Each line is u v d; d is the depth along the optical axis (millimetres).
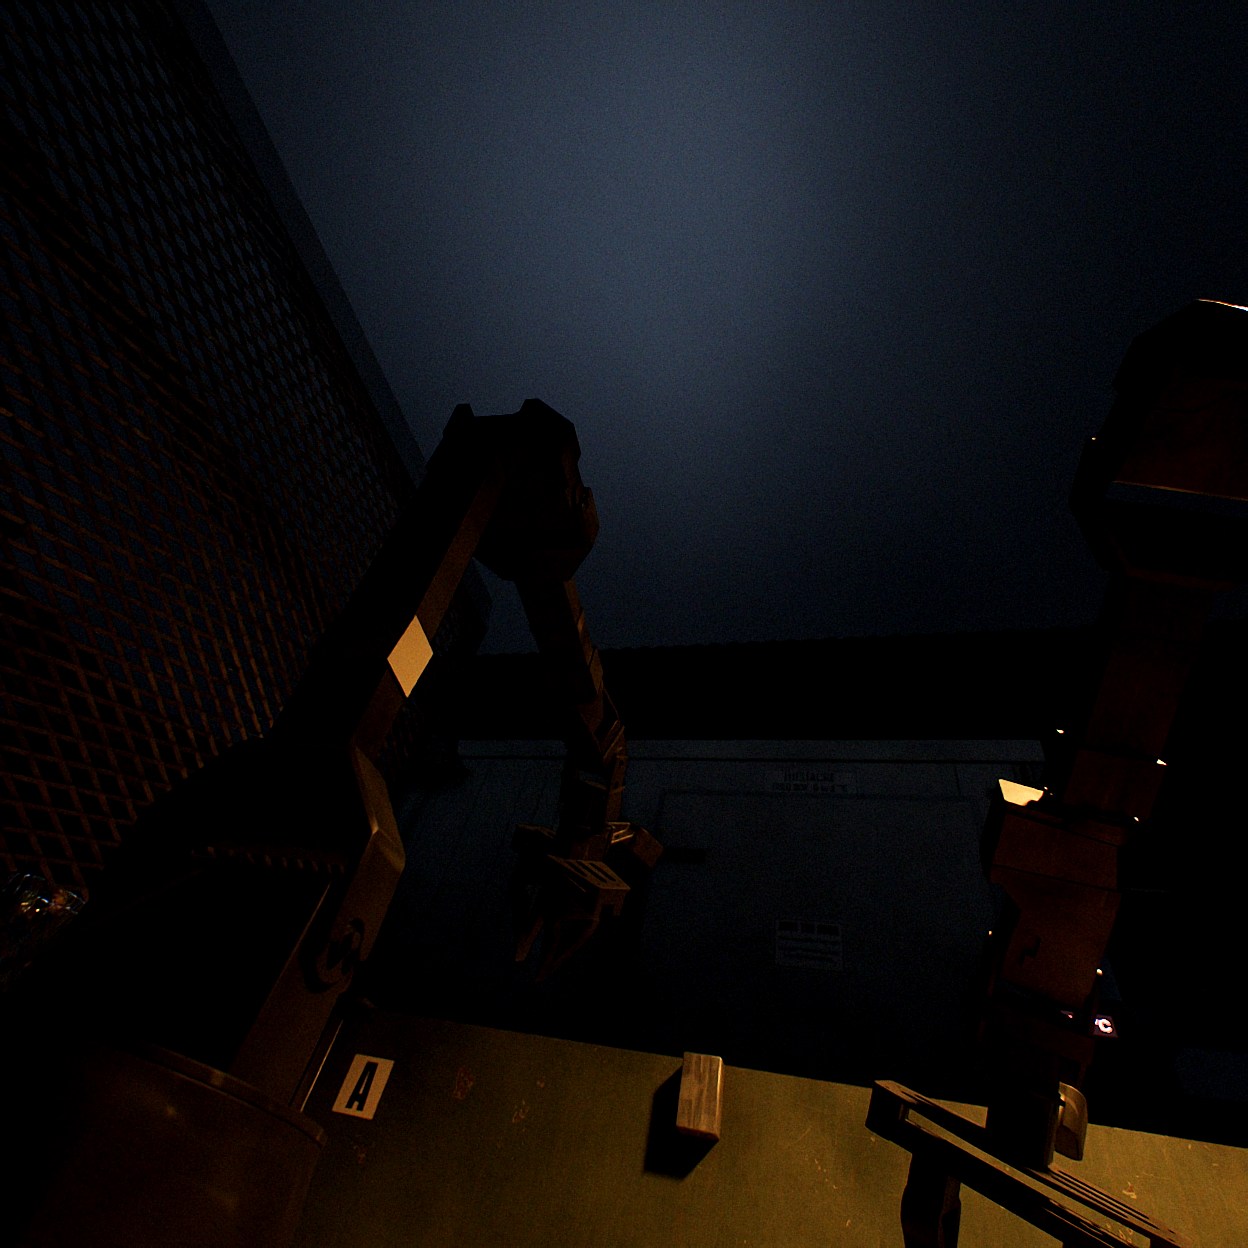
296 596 989
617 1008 2062
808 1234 639
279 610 957
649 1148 722
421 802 2900
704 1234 658
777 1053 1784
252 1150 165
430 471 390
